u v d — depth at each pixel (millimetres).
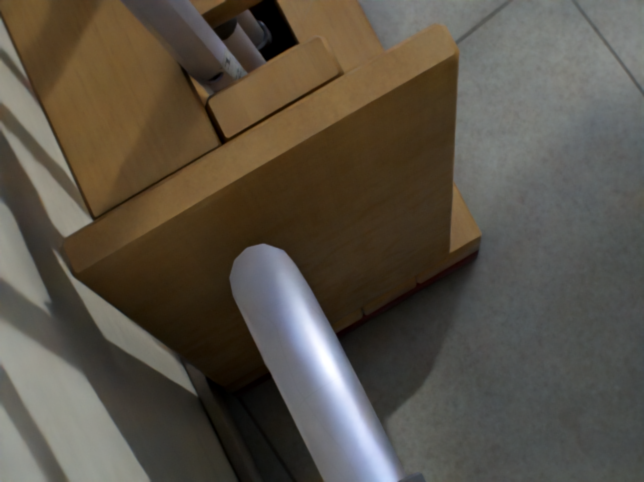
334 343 481
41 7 746
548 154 1304
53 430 601
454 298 1288
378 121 740
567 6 1326
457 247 1209
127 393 846
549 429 1261
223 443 1197
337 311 1162
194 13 668
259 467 1276
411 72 715
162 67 734
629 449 1252
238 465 1192
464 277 1290
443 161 893
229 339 1036
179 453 935
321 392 469
